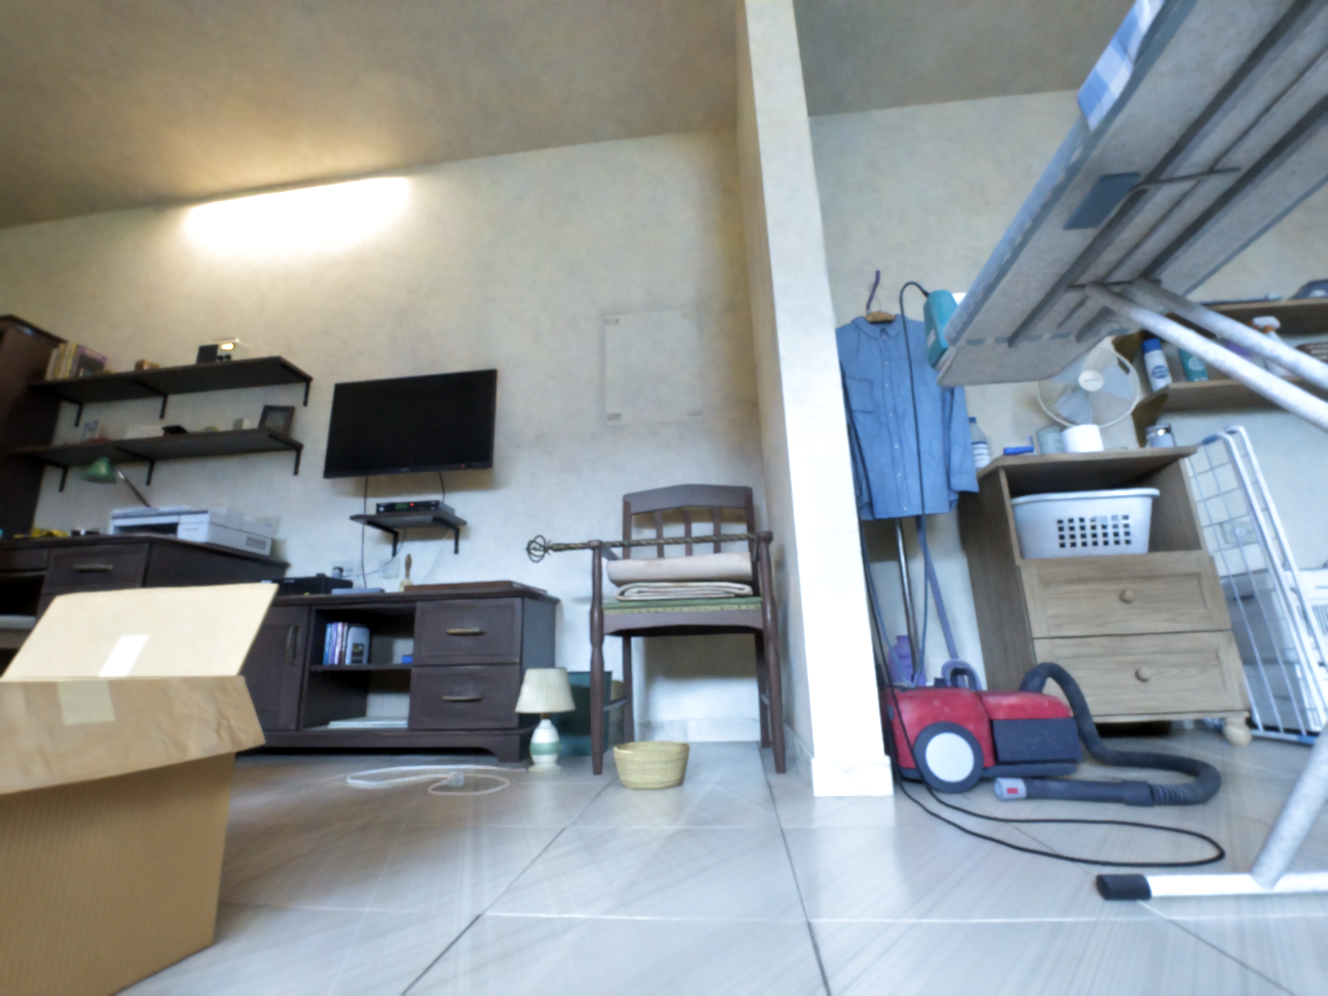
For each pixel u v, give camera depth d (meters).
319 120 2.795
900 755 1.350
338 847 1.021
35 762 0.479
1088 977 0.544
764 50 1.866
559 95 2.721
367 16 2.342
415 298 2.870
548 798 1.361
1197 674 1.701
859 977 0.566
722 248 2.735
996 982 0.545
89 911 0.538
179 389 2.846
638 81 2.665
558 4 2.329
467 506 2.558
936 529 2.299
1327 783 0.601
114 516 2.249
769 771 1.607
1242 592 1.795
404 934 0.684
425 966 0.609
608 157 2.950
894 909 0.715
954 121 2.766
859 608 1.400
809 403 1.545
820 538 1.453
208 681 0.675
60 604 0.866
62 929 0.516
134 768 0.547
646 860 0.924
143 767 0.555
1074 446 1.934
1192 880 0.696
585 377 2.649
